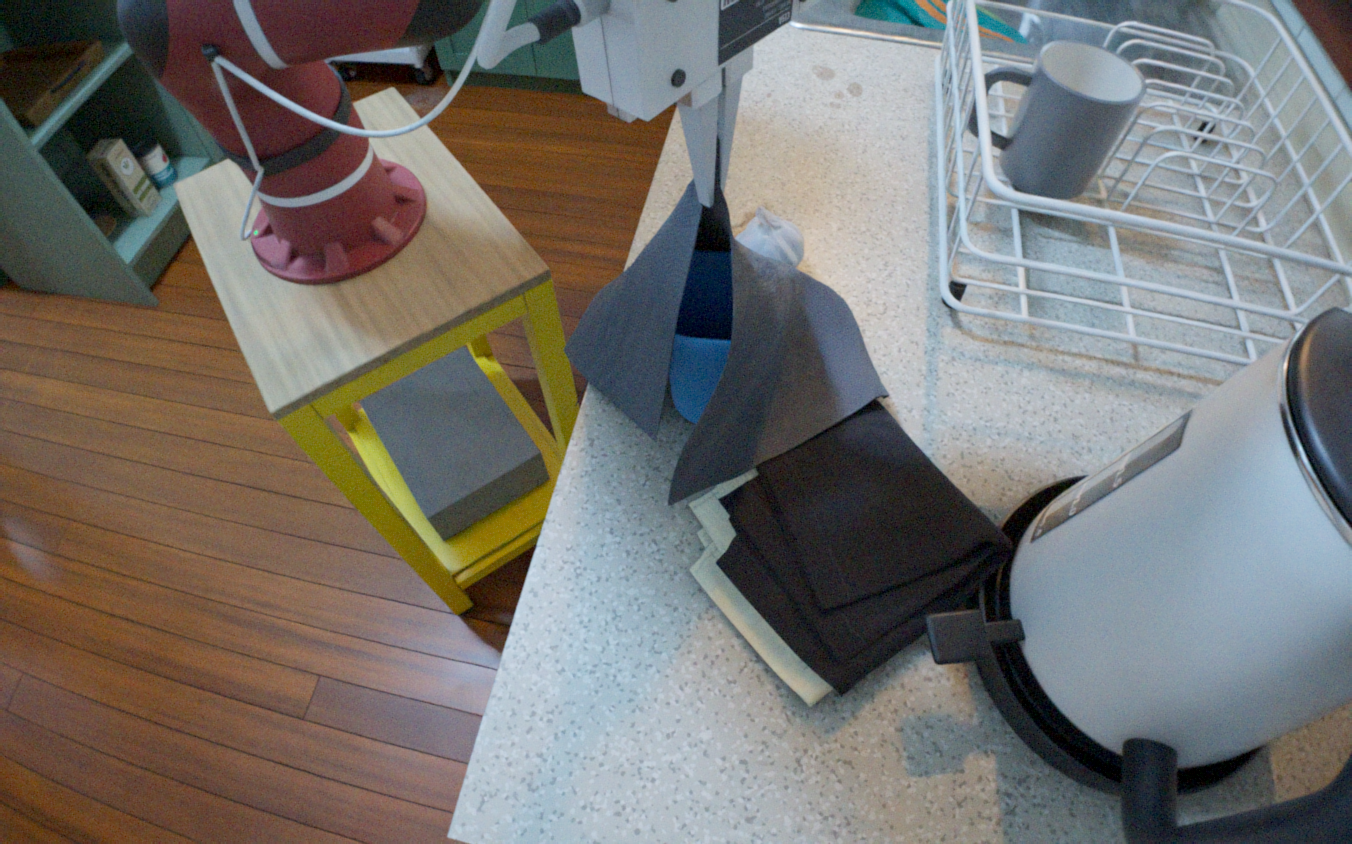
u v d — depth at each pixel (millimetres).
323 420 737
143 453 1491
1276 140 610
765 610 376
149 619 1302
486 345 1414
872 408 434
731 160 577
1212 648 240
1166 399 457
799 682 361
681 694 367
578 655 377
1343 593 190
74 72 1347
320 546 1381
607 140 1996
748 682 369
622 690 368
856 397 436
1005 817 334
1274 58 613
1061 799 337
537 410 1538
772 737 355
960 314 493
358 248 773
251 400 1558
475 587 1338
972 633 340
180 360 1620
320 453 763
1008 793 339
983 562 373
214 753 1181
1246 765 320
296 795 1150
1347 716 348
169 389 1577
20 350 1649
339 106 669
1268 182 576
